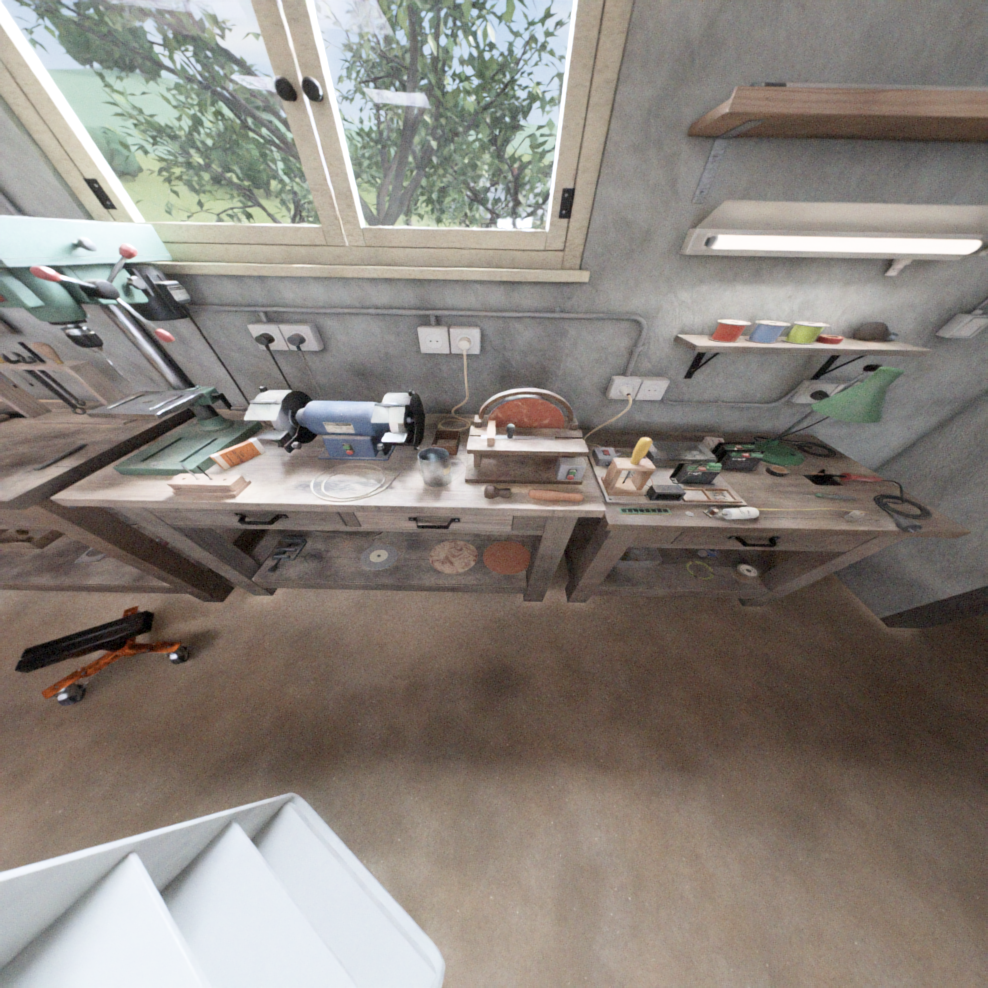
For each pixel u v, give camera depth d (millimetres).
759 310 878
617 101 596
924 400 1095
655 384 1023
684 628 1289
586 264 800
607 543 957
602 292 850
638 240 760
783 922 728
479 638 1242
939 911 744
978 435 1080
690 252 748
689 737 1001
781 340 891
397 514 856
